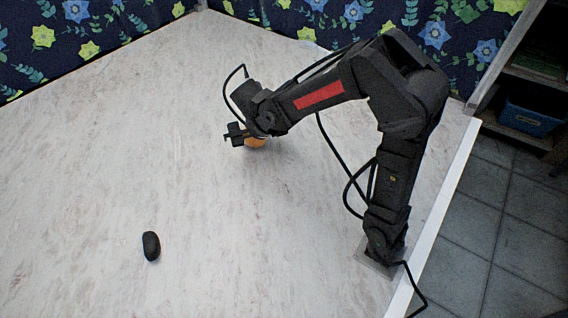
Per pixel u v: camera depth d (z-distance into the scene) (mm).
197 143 831
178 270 606
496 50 824
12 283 586
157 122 883
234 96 595
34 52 944
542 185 1664
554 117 1744
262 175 761
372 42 360
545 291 1301
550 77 1514
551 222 1517
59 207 697
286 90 525
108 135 847
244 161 791
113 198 714
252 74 1043
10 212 687
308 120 894
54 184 738
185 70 1054
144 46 1155
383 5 948
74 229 661
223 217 684
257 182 747
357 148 824
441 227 1494
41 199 710
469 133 870
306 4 1091
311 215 689
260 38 1201
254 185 741
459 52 897
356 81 380
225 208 699
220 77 1030
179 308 560
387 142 405
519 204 1584
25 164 777
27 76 961
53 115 899
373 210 504
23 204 701
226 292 579
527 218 1530
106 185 737
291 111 506
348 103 947
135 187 734
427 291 1297
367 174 767
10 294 573
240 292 580
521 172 1722
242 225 671
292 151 815
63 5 958
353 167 781
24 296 571
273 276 600
